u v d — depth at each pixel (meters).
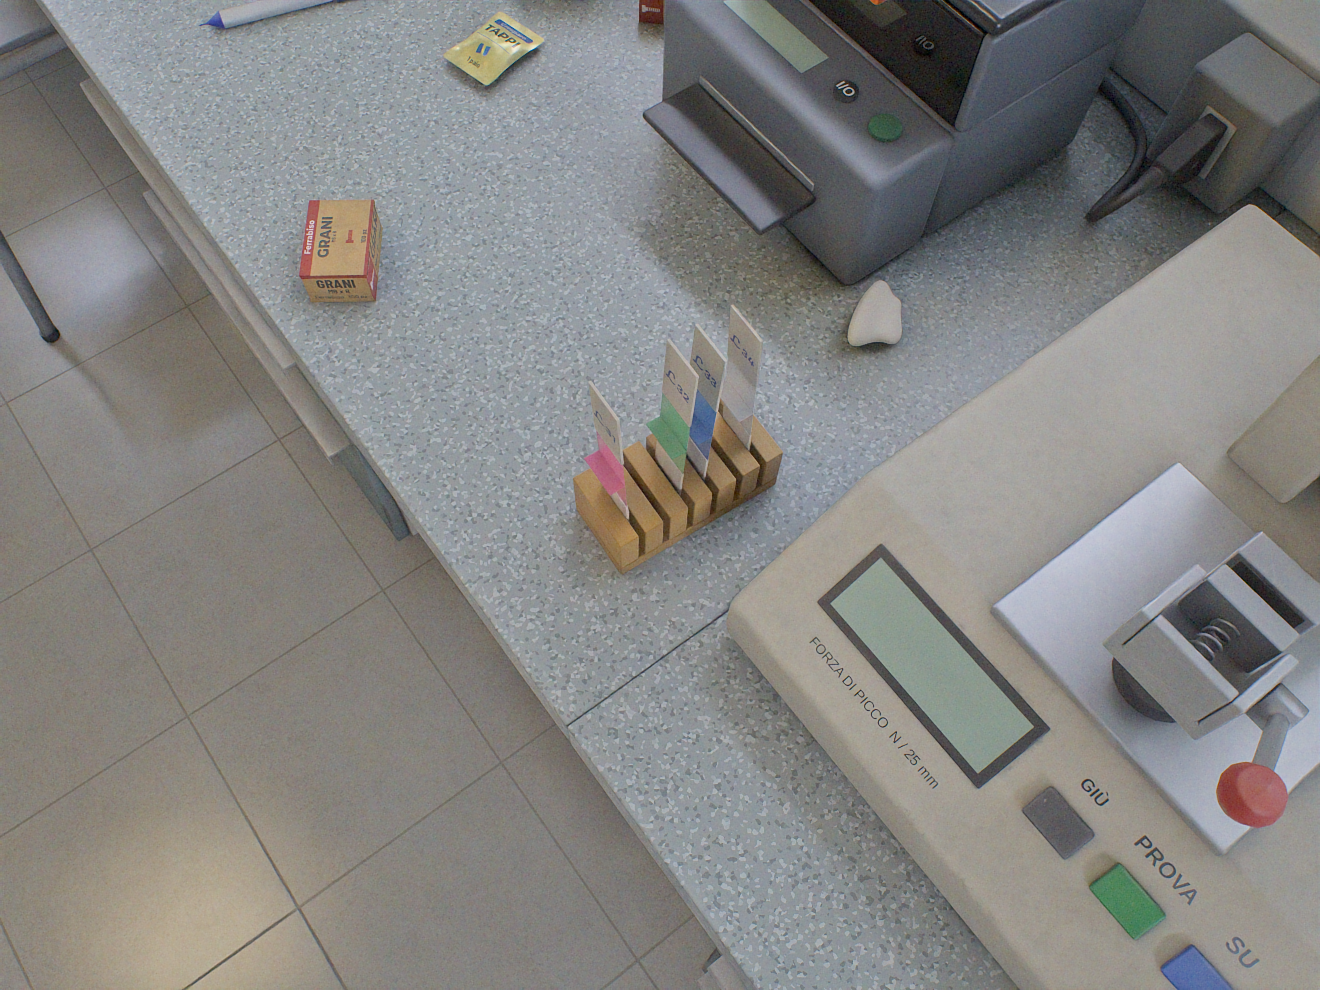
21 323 1.787
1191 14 0.744
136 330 1.784
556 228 0.754
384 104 0.800
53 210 1.887
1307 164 0.734
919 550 0.554
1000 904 0.522
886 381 0.704
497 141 0.787
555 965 1.383
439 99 0.803
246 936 1.393
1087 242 0.754
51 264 1.838
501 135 0.789
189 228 1.194
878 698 0.554
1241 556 0.454
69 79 2.018
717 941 0.574
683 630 0.630
